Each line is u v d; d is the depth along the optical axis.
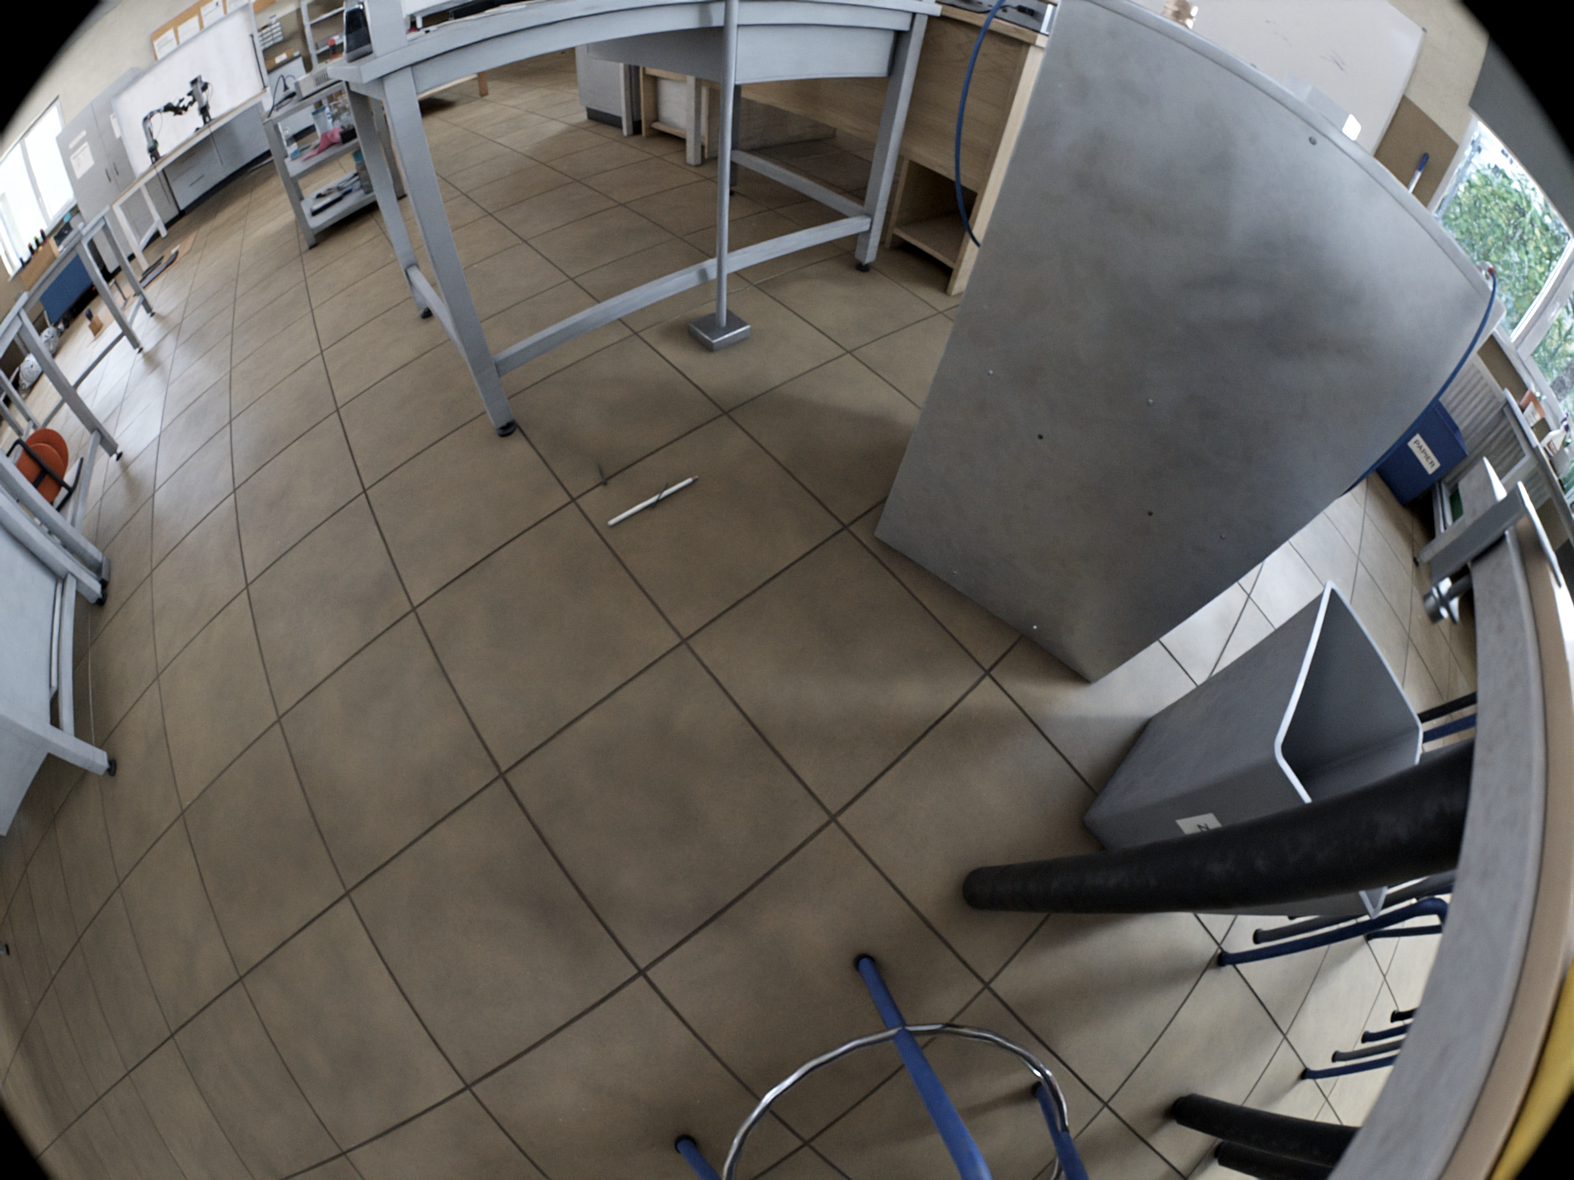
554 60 2.769
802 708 0.812
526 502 0.923
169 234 1.928
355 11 0.304
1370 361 0.270
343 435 0.971
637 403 1.037
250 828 0.628
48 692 0.446
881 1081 0.594
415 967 0.596
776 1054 0.606
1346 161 0.169
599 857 0.699
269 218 1.615
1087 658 0.828
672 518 0.929
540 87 2.278
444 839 0.681
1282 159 0.213
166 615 0.751
